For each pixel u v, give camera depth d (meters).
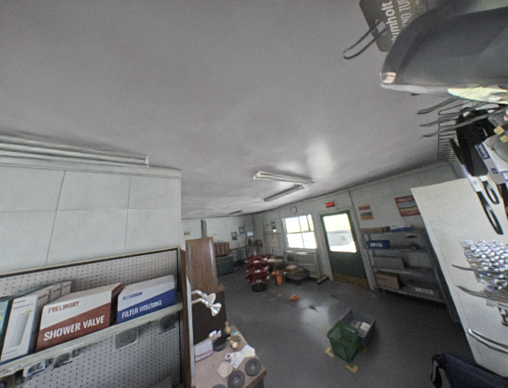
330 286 3.463
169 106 0.679
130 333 0.836
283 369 1.594
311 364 1.605
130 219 1.060
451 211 0.926
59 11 0.340
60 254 0.814
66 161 0.924
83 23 0.368
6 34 0.361
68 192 0.902
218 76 0.573
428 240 2.287
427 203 1.027
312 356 1.705
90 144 0.844
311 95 0.721
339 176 2.350
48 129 0.687
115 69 0.489
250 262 3.843
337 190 3.662
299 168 1.766
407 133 1.201
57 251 0.810
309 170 1.882
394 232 2.424
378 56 0.556
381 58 0.564
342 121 0.956
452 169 2.071
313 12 0.412
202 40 0.449
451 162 2.001
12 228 0.737
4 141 0.664
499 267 0.463
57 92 0.528
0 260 0.689
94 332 0.640
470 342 0.837
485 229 0.809
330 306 2.666
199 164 1.330
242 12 0.396
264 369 0.877
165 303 0.830
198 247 2.275
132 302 0.744
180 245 1.209
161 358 0.913
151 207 1.160
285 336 2.096
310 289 3.476
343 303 2.691
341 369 1.495
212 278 2.207
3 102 0.527
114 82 0.531
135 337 0.850
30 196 0.803
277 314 2.670
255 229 7.412
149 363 0.874
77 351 0.725
